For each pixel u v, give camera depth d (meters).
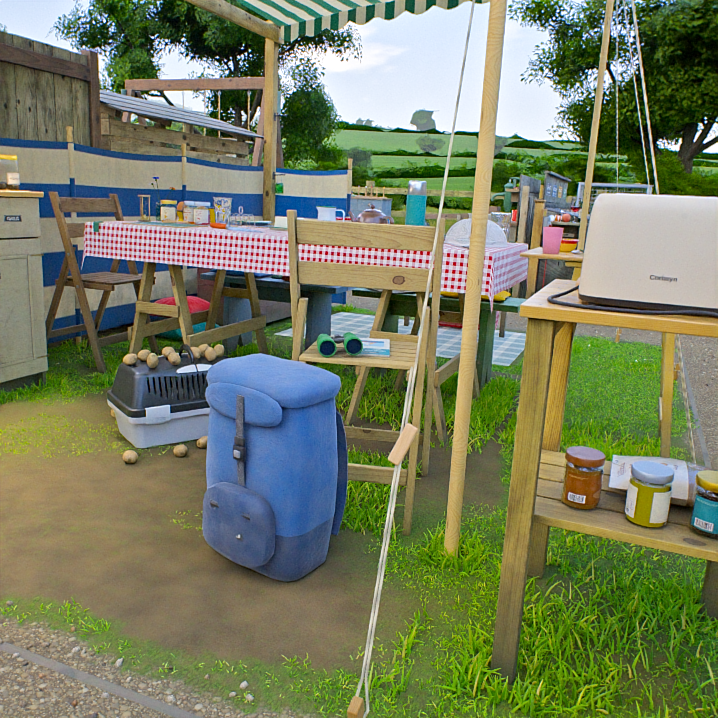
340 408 2.994
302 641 1.417
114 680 1.277
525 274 3.006
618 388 3.536
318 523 1.638
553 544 1.877
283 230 3.076
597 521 1.265
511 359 4.105
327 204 5.511
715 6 17.037
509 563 1.270
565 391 1.592
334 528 1.748
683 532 1.239
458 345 4.433
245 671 1.318
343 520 1.903
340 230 1.930
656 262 1.123
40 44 3.599
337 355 2.030
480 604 1.580
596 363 4.102
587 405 3.215
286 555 1.591
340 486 1.780
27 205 2.871
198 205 3.137
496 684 1.257
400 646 1.417
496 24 1.483
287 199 5.620
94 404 2.878
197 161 4.721
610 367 4.043
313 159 31.545
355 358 1.997
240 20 4.713
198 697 1.245
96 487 2.089
